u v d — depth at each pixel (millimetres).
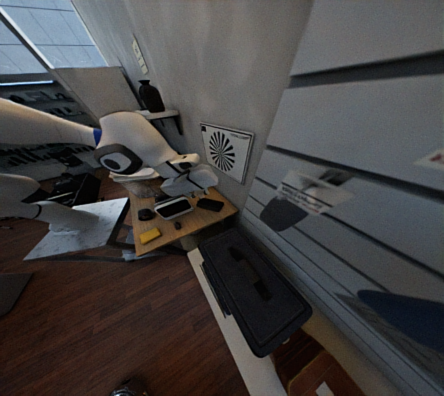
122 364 678
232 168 403
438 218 107
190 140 619
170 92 494
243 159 325
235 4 160
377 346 270
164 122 881
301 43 117
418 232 122
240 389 591
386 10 79
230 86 237
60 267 1130
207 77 275
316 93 128
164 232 522
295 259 359
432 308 98
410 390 260
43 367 694
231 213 572
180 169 281
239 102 241
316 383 244
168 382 623
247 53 180
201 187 355
